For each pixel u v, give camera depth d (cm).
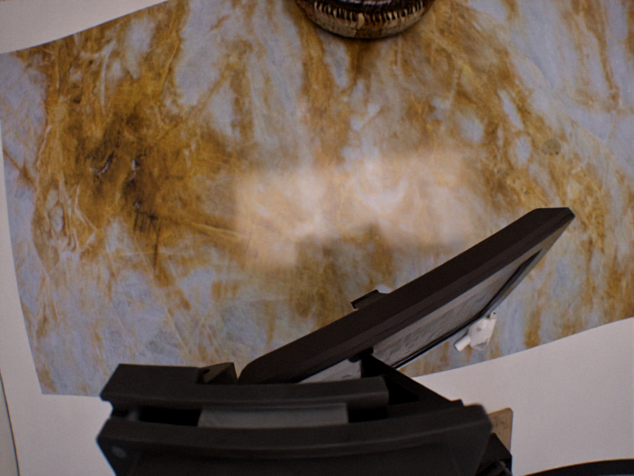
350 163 47.4
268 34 47.1
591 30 45.1
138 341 49.3
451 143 46.8
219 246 48.4
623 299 46.4
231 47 47.4
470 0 45.7
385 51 46.7
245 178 47.9
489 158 46.7
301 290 48.2
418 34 46.4
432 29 46.2
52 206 49.3
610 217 46.1
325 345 12.8
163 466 7.0
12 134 49.2
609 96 45.4
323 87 47.2
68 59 48.4
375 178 47.4
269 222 48.0
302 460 7.3
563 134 46.0
